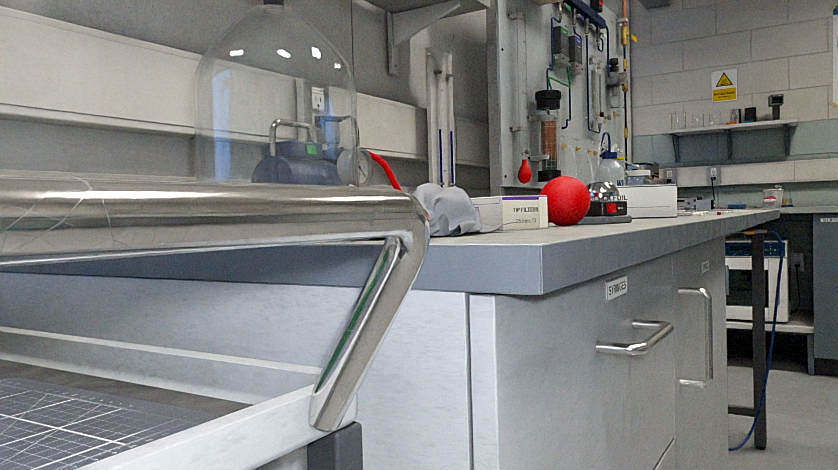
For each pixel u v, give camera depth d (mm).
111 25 957
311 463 378
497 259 386
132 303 578
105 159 947
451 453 410
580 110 2164
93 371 513
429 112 1559
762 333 2417
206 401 425
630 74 4522
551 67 1933
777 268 3554
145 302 568
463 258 398
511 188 2185
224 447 296
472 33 1948
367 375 443
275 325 487
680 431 895
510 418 411
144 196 173
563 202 748
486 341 396
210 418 377
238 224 199
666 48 4396
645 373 723
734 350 4123
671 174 4344
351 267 445
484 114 2014
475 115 1961
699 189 4323
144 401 417
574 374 517
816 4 3936
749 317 3637
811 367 3477
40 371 527
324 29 1367
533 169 1807
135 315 577
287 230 219
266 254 487
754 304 2427
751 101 4140
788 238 3771
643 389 714
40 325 661
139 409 399
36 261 154
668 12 4380
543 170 1761
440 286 408
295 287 474
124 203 167
